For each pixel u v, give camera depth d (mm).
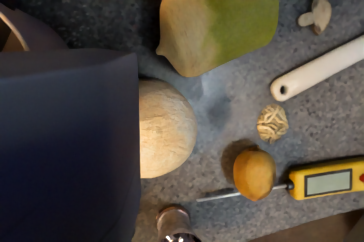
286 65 278
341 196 327
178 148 233
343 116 301
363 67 289
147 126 219
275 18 204
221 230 316
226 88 275
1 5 149
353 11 273
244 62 271
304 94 288
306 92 288
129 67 62
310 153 307
